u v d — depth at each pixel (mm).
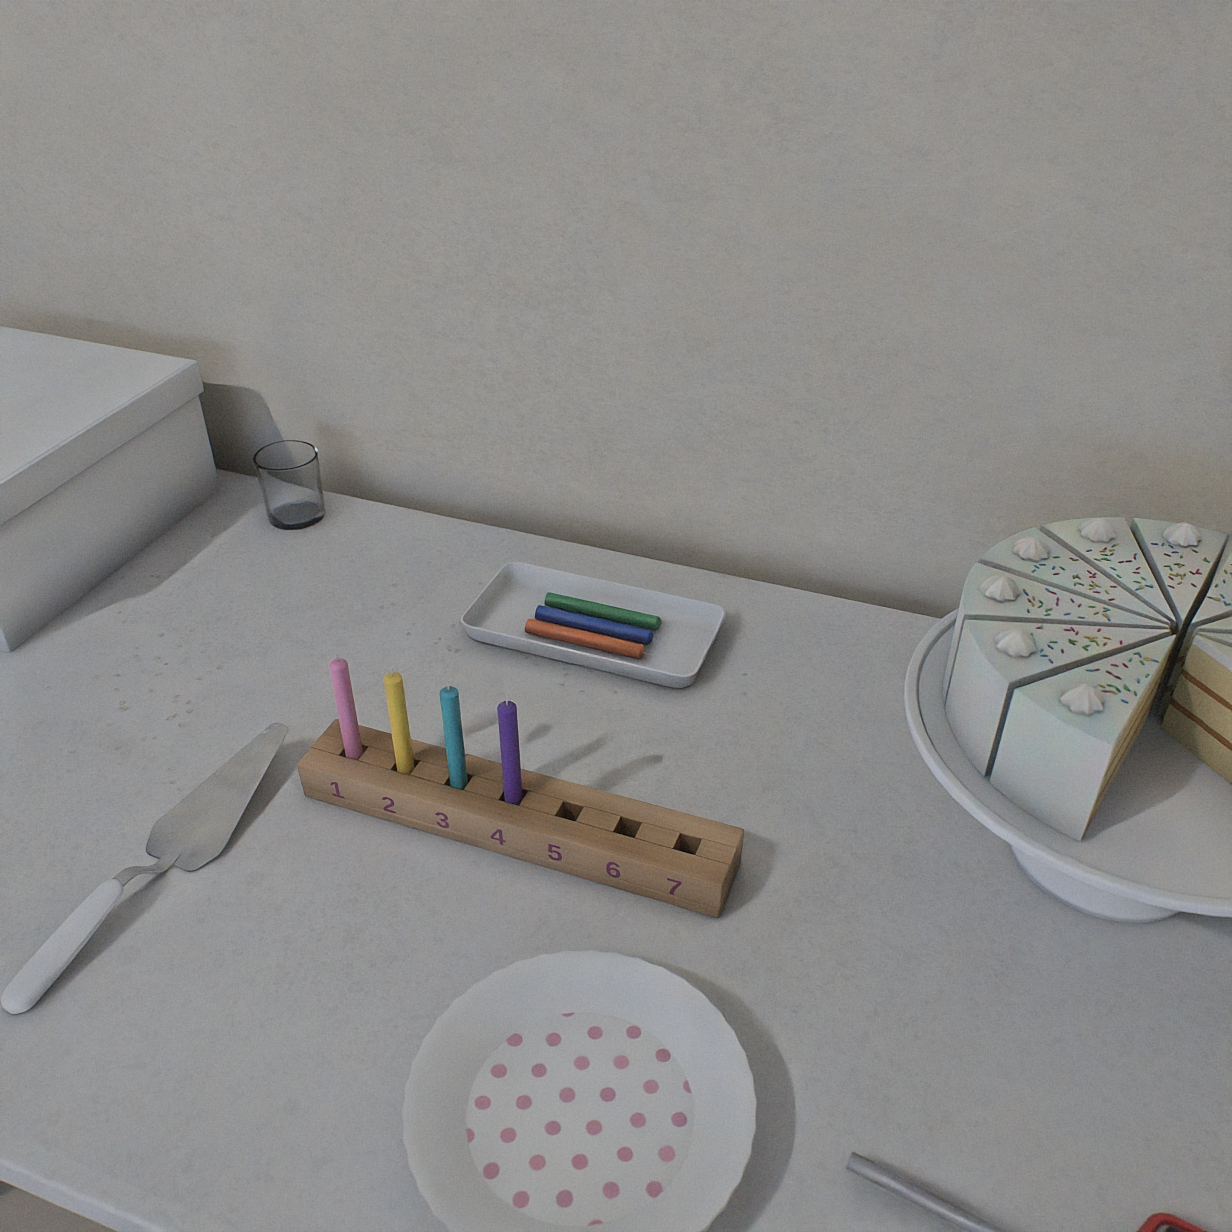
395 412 1091
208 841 767
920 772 826
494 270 970
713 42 809
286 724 868
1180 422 841
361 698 892
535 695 894
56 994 678
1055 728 601
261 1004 673
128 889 741
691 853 745
